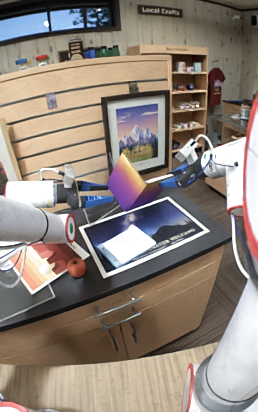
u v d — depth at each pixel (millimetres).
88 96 844
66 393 448
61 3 2201
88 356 924
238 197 452
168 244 839
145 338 1057
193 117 3831
